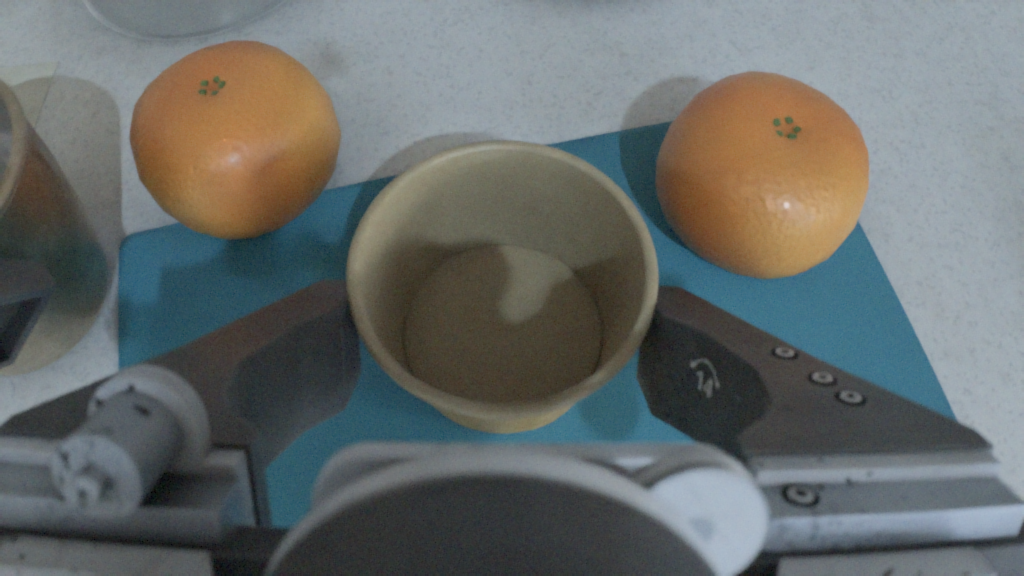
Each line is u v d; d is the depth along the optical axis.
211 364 0.122
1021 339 0.208
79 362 0.202
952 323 0.211
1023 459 0.191
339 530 0.063
